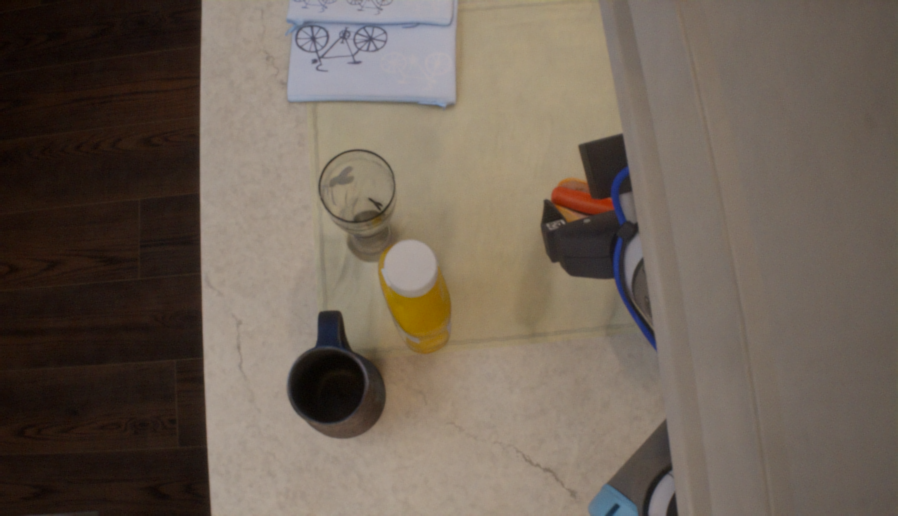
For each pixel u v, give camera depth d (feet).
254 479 2.591
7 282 5.868
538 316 2.717
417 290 2.065
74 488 5.466
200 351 5.720
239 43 3.003
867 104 0.620
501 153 2.869
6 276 5.881
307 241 2.798
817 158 0.720
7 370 5.692
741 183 0.910
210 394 2.665
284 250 2.791
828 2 0.661
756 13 0.817
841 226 0.686
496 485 2.578
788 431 0.827
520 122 2.899
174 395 5.639
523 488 2.574
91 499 5.446
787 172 0.788
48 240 5.951
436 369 2.679
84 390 5.651
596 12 3.014
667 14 1.022
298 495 2.576
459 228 2.800
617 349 2.687
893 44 0.569
